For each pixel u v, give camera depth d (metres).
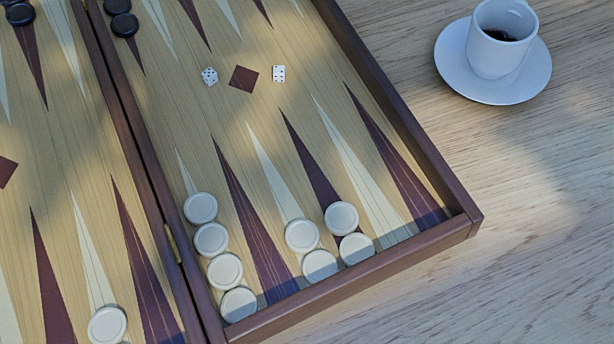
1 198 0.520
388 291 0.476
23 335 0.456
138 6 0.644
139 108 0.571
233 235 0.498
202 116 0.565
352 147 0.543
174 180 0.527
